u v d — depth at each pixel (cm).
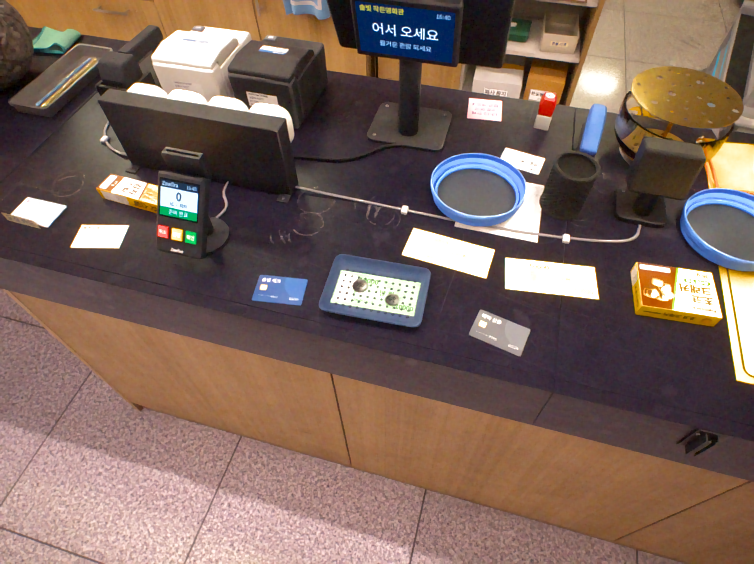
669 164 81.8
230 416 138.8
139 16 249.3
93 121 112.2
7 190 99.1
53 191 98.8
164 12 243.6
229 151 92.0
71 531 143.5
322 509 146.3
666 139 84.2
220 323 85.5
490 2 82.7
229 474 152.5
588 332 78.4
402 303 81.4
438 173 97.8
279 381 106.0
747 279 84.1
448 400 85.0
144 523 144.5
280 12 227.1
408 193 97.4
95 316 105.2
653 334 78.1
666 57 289.3
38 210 94.8
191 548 140.6
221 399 128.2
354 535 142.1
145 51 116.8
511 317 80.2
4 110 115.1
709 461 76.4
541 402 76.1
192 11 239.0
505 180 98.5
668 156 81.0
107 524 144.5
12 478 152.4
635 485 97.7
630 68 282.8
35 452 157.1
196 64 103.0
